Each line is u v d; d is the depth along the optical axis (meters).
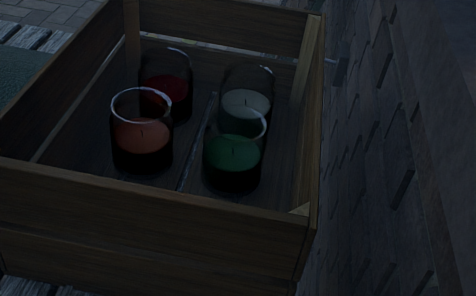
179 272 0.437
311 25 0.666
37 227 0.430
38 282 0.494
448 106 0.294
